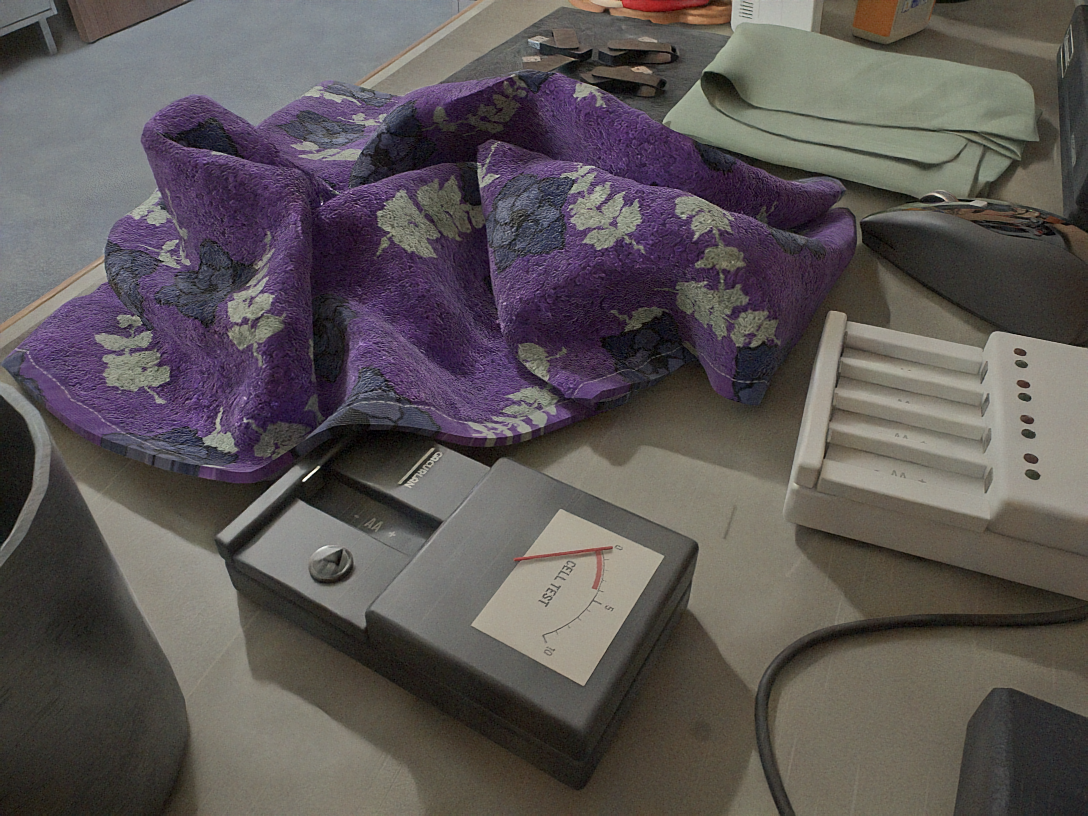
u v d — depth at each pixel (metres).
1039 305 0.387
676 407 0.361
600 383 0.348
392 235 0.372
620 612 0.246
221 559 0.303
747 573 0.298
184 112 0.372
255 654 0.275
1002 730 0.223
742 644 0.278
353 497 0.301
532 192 0.375
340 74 2.840
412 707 0.262
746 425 0.353
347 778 0.246
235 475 0.304
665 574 0.256
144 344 0.371
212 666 0.272
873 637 0.280
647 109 0.570
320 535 0.280
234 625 0.283
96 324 0.376
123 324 0.381
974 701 0.263
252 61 2.923
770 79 0.563
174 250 0.392
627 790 0.243
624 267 0.347
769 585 0.295
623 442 0.346
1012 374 0.319
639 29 0.682
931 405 0.331
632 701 0.258
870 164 0.484
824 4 0.739
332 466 0.303
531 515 0.273
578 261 0.353
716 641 0.278
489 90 0.394
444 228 0.393
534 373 0.362
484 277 0.407
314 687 0.266
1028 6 0.736
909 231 0.413
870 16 0.660
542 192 0.372
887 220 0.422
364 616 0.257
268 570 0.270
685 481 0.330
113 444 0.323
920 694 0.265
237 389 0.339
